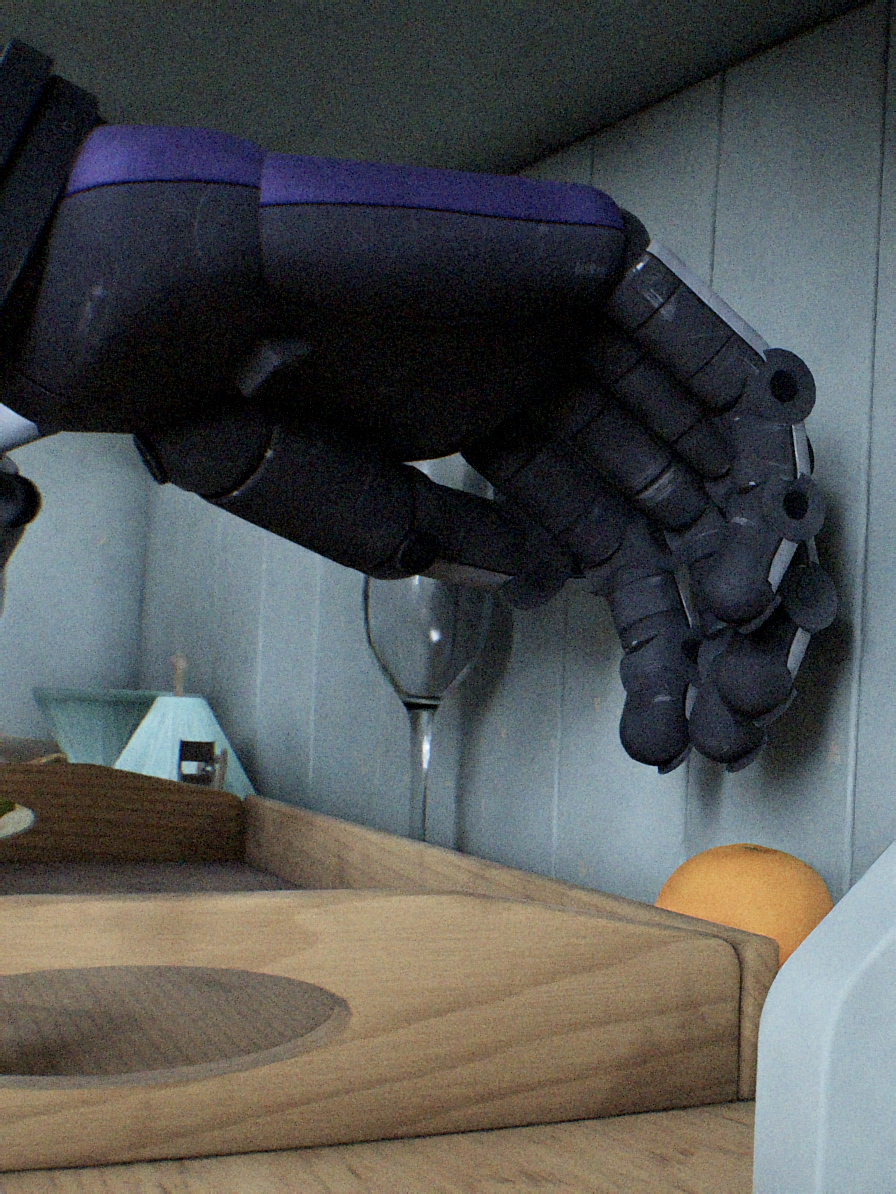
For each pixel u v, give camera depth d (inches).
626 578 22.26
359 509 19.64
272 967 13.03
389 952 13.64
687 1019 15.40
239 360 16.86
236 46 24.69
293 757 39.28
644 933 15.11
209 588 45.28
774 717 19.71
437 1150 13.51
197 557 46.35
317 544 19.78
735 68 25.27
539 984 14.48
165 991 17.61
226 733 43.55
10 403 16.07
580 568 23.38
